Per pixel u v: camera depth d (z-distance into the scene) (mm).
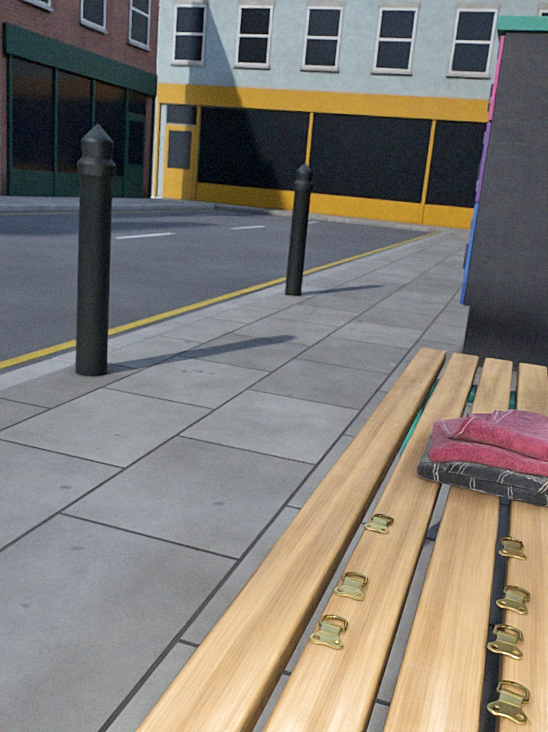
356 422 2479
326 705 467
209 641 521
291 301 4893
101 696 1089
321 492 792
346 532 709
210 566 1480
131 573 1428
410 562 660
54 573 1403
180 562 1485
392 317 4629
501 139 3235
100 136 2536
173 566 1467
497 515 777
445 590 617
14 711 1044
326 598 1403
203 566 1477
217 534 1615
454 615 581
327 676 495
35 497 1712
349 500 778
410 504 782
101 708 1065
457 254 10340
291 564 636
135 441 2122
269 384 2845
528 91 3159
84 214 2591
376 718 1096
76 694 1089
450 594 612
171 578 1423
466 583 631
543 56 3112
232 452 2105
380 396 2820
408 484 835
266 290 5289
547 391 1314
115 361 2975
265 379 2912
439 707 475
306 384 2894
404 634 1311
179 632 1258
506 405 1199
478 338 3450
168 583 1405
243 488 1867
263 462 2052
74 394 2502
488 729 1095
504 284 3360
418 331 4235
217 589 1400
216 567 1478
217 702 461
